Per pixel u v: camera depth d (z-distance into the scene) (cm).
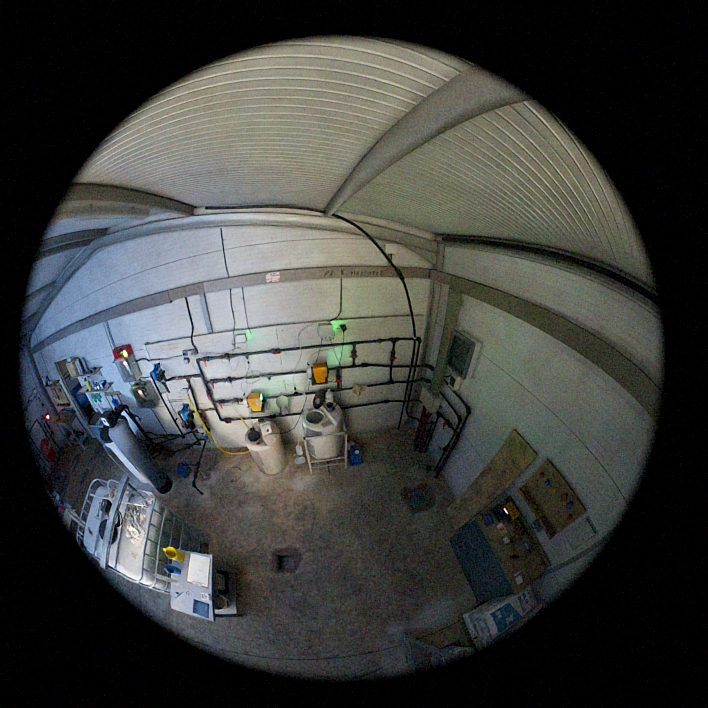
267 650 58.8
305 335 249.2
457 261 204.2
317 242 208.4
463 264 195.9
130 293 176.9
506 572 79.9
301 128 45.2
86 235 92.2
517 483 135.9
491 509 139.0
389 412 339.9
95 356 191.6
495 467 160.3
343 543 193.6
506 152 31.4
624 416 45.7
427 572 150.2
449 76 11.4
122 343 200.5
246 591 126.6
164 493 213.9
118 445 156.3
